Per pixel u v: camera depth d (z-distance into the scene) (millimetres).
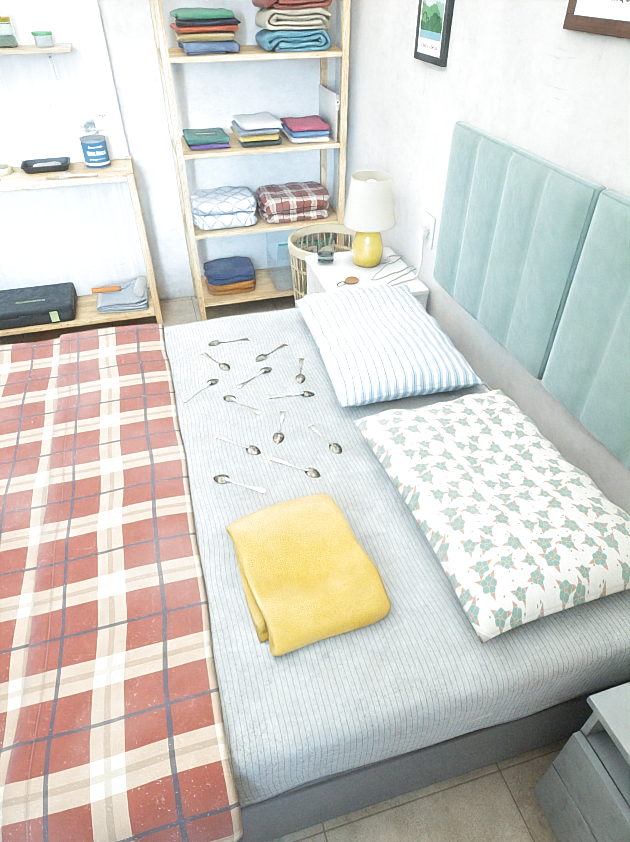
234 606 1070
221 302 3000
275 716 908
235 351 1763
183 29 2257
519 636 1016
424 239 2154
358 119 2602
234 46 2347
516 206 1474
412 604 1069
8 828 779
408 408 1540
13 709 920
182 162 2521
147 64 2549
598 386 1305
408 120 2125
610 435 1294
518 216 1475
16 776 824
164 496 1278
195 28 2265
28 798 801
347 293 1819
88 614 1046
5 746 873
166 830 815
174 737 870
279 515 1174
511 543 1031
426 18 1837
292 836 1271
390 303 1781
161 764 839
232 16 2289
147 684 946
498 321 1658
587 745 1036
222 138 2546
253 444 1426
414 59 1997
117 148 2670
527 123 1480
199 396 1583
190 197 2786
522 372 1704
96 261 2967
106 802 807
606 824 1004
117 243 2940
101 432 1447
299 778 962
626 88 1165
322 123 2651
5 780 820
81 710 912
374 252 2262
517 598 973
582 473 1187
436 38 1800
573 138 1332
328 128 2650
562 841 1166
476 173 1629
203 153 2529
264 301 3250
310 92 2807
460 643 1004
